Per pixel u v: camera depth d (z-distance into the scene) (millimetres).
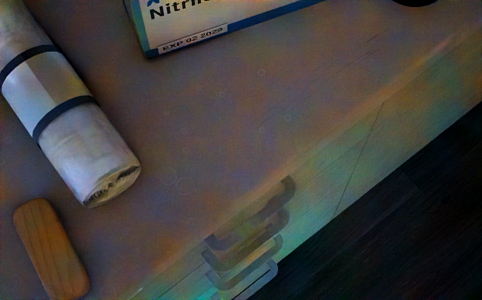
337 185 1239
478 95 1501
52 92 709
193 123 770
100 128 707
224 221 766
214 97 779
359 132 1018
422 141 1492
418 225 1637
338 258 1615
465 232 1632
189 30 764
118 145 707
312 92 780
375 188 1662
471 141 1695
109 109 775
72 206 743
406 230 1633
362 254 1617
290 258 1615
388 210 1647
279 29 802
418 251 1619
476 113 1716
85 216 740
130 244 732
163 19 726
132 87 782
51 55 730
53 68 722
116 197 746
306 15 807
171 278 963
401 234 1631
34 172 754
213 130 768
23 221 703
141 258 728
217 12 752
